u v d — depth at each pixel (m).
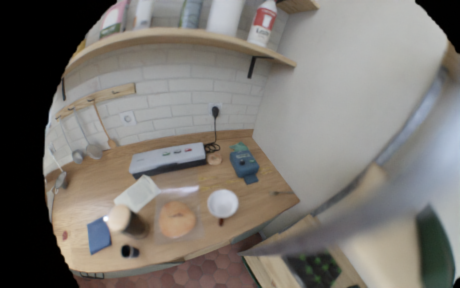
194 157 0.473
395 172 0.057
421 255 0.053
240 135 0.805
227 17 0.183
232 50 0.380
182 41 0.222
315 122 0.421
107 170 0.290
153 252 0.222
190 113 0.512
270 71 0.547
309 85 0.393
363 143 0.290
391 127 0.208
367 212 0.064
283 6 0.246
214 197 0.411
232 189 0.509
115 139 0.312
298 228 0.431
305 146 0.490
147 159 0.365
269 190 0.569
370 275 0.056
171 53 0.260
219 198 0.434
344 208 0.104
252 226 0.417
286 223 0.727
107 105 0.201
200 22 0.219
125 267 0.134
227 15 0.178
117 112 0.256
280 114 0.573
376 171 0.198
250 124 0.796
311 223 0.463
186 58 0.311
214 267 0.794
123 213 0.163
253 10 0.252
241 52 0.398
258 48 0.290
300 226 0.440
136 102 0.299
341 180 0.378
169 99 0.396
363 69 0.217
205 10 0.185
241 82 0.534
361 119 0.277
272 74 0.542
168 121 0.465
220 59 0.390
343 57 0.247
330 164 0.407
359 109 0.273
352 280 0.286
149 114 0.377
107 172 0.285
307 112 0.439
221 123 0.667
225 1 0.136
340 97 0.311
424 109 0.109
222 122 0.665
